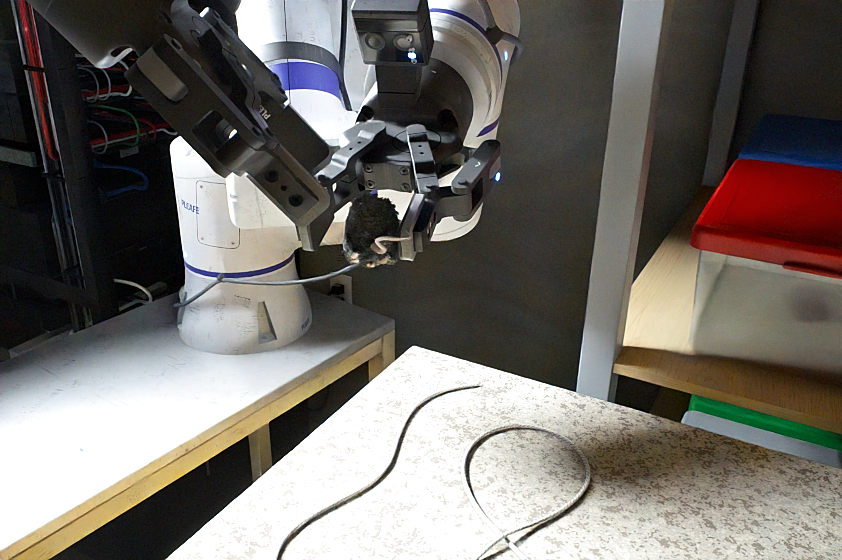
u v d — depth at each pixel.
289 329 1.065
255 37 0.654
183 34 0.336
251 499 0.604
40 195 1.453
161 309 1.165
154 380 0.976
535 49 1.493
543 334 1.724
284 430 2.047
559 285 1.658
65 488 0.781
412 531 0.574
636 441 0.683
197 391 0.953
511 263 1.698
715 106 1.367
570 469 0.645
